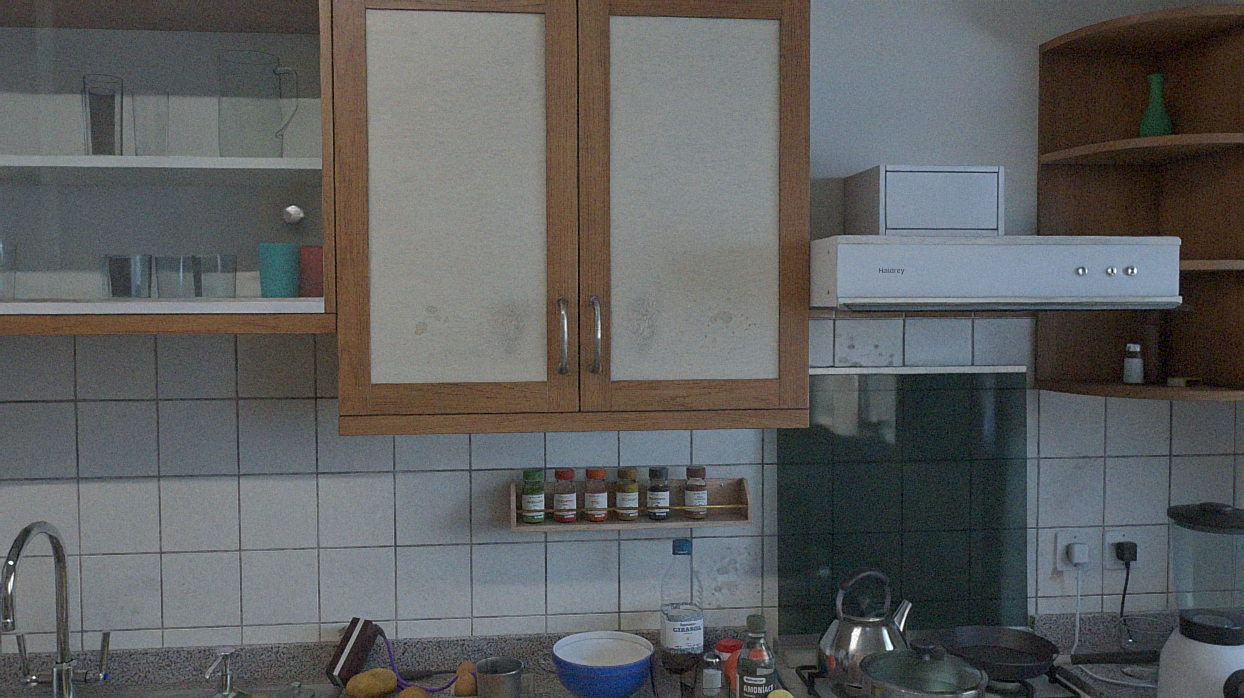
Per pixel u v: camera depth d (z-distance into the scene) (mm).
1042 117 2033
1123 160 1992
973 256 1566
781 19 1658
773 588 2032
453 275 1626
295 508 1926
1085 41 1944
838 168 2011
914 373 2018
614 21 1636
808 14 1662
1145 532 2111
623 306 1657
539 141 1631
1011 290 1575
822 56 1998
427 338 1625
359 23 1588
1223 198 1877
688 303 1668
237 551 1921
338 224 1597
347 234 1599
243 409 1909
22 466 1871
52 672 1766
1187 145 1804
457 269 1626
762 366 1685
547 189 1629
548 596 1984
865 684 1574
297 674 1918
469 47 1614
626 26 1638
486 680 1677
